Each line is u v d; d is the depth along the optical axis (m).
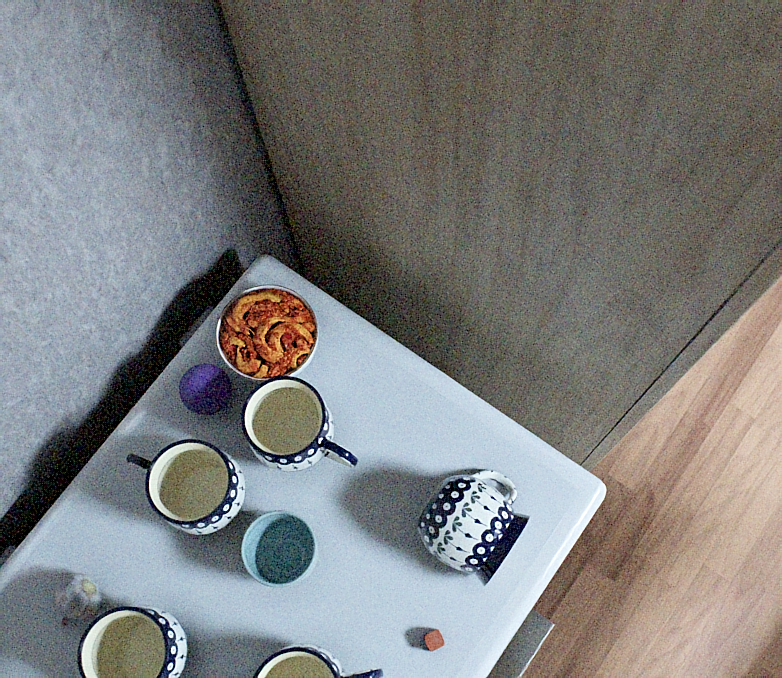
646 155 0.661
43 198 0.860
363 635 1.078
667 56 0.563
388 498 1.123
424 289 1.219
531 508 1.120
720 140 0.597
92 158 0.889
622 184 0.712
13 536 1.220
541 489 1.127
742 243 0.679
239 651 1.073
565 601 1.937
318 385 1.162
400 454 1.138
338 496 1.124
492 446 1.141
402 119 0.850
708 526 1.981
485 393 1.462
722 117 0.578
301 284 1.202
